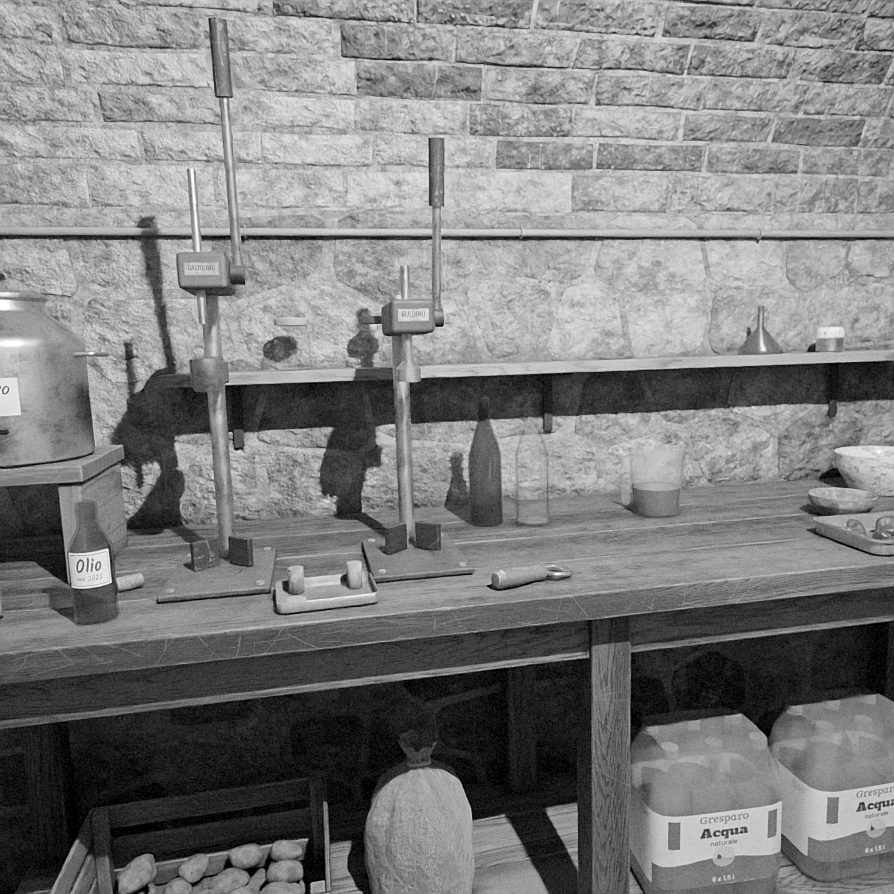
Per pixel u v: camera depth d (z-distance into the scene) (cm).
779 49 159.4
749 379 182.2
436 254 119.2
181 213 150.5
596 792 116.8
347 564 109.7
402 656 108.1
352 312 160.2
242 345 156.6
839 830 138.1
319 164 153.9
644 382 177.0
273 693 104.8
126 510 156.0
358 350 161.5
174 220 150.3
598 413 175.4
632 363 157.7
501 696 173.5
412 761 134.9
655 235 170.3
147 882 130.5
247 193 152.4
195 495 158.3
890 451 178.0
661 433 179.5
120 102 141.4
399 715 174.6
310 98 148.1
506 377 169.4
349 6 137.9
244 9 135.5
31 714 98.2
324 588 111.0
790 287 181.9
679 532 139.4
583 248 169.4
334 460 163.6
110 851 138.9
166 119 144.6
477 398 168.9
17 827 159.5
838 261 183.1
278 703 168.5
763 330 169.9
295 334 158.2
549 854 150.3
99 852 137.2
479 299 165.8
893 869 143.1
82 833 131.6
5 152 141.4
